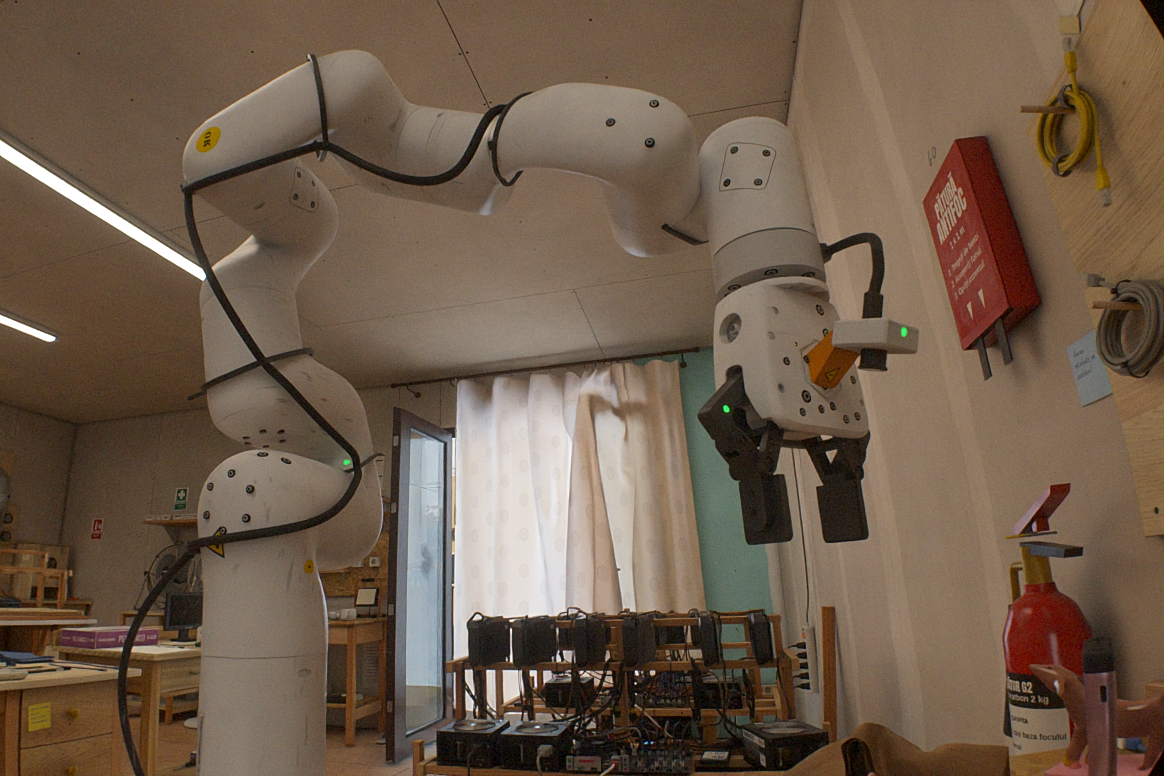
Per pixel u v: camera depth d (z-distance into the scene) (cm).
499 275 322.2
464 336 400.3
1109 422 61.8
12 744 150.1
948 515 112.5
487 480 436.9
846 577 203.7
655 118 40.3
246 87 191.5
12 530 497.4
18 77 174.8
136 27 164.1
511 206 263.2
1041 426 77.0
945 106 92.5
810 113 180.4
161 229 267.1
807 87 178.7
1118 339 54.9
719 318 41.6
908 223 117.0
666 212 44.7
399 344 410.3
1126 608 59.2
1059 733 59.7
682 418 405.5
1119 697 59.2
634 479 394.5
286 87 48.5
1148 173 48.0
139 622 47.9
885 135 121.9
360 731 413.6
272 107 48.3
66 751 165.9
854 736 43.5
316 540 47.9
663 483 393.8
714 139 45.1
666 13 171.1
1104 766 24.9
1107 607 63.1
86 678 174.6
